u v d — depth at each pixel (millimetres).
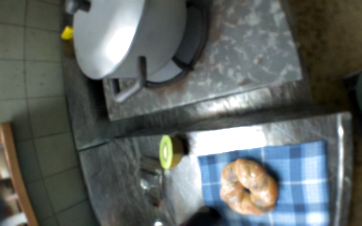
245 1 180
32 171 282
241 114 373
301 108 241
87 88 424
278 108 320
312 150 159
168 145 254
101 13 145
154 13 141
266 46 175
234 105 383
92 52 165
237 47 198
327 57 618
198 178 268
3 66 256
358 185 555
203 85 236
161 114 533
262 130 194
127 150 386
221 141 235
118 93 185
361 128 494
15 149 244
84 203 363
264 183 178
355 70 540
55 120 346
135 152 367
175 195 307
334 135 143
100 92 458
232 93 212
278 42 166
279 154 184
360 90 433
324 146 150
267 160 195
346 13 514
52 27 356
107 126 461
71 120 374
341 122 135
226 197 210
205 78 232
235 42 198
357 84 456
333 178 144
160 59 197
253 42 184
